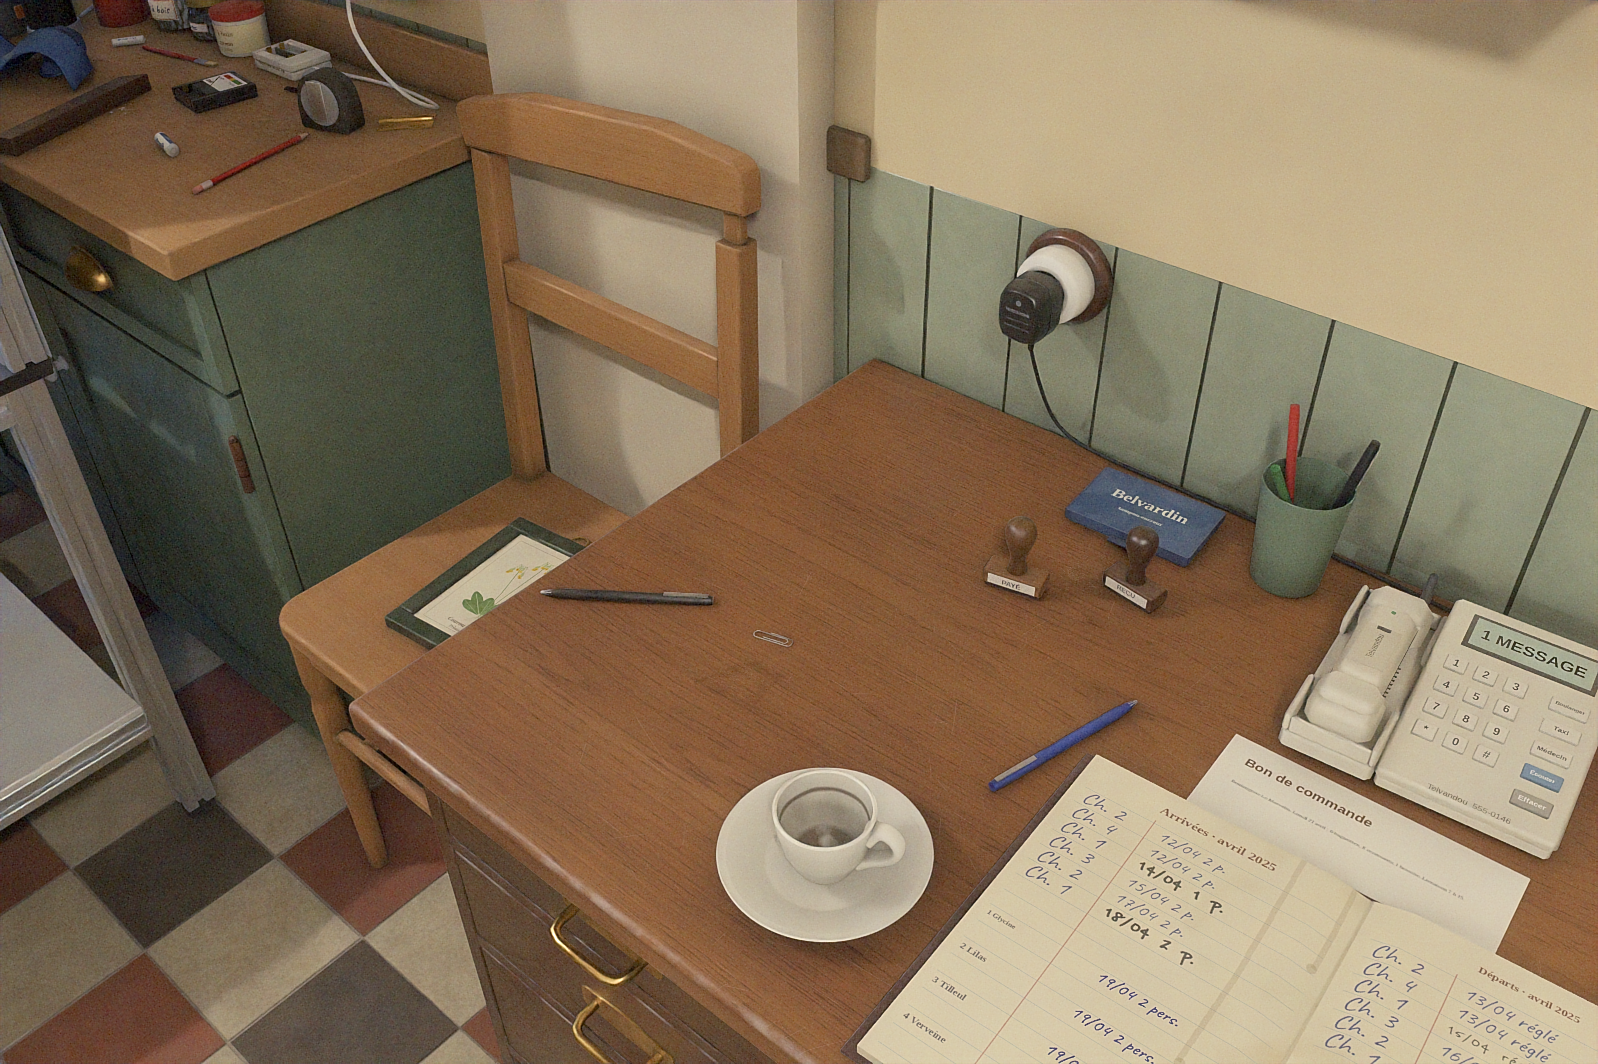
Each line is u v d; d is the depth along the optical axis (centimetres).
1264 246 104.6
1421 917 82.8
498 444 182.2
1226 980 80.1
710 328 146.1
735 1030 82.1
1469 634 97.4
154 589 206.1
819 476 122.3
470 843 106.4
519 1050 126.8
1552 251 90.5
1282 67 96.8
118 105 164.9
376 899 178.1
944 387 133.9
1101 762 93.7
